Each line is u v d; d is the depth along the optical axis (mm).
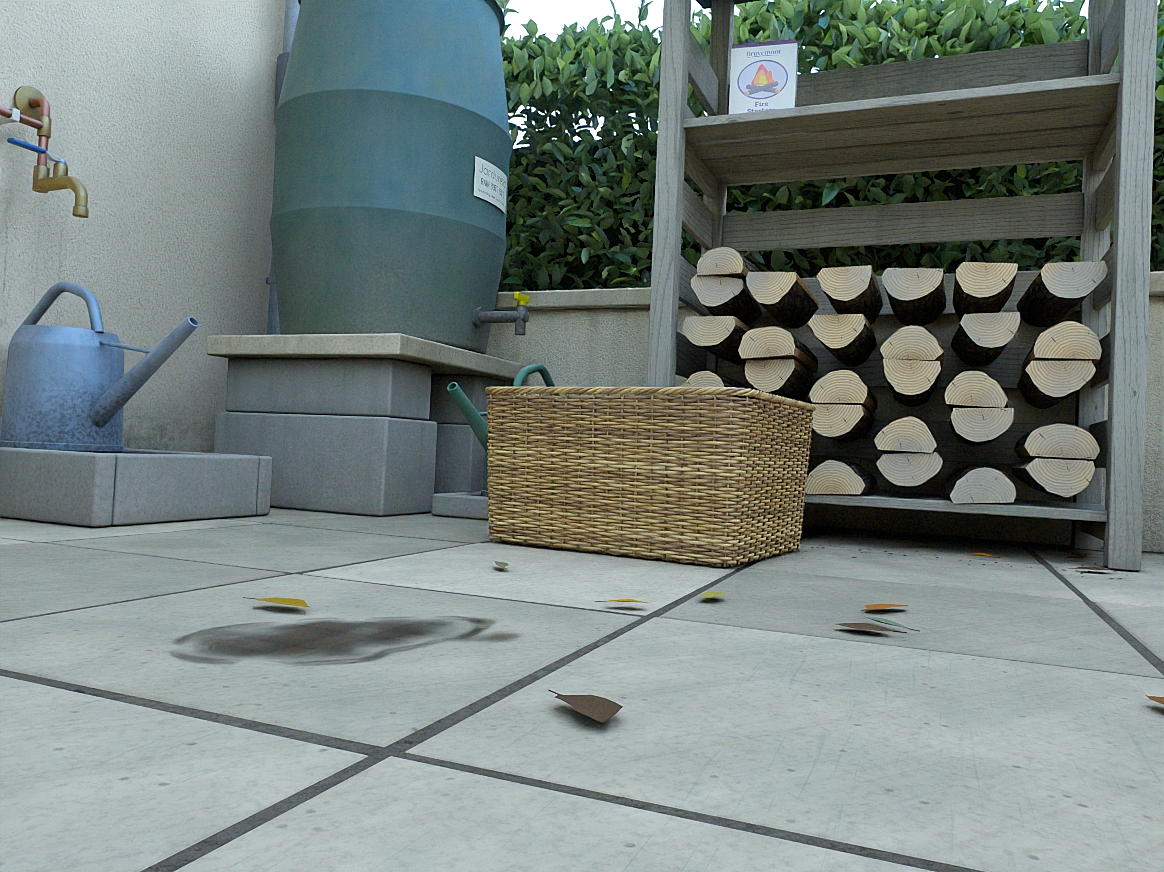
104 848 306
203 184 2040
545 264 2678
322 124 1786
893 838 344
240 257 2155
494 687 533
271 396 1838
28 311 1659
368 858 304
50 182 1600
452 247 1835
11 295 1628
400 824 333
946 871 320
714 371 1979
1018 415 1791
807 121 1616
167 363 1962
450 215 1822
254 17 2171
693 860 314
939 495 1768
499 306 2231
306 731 441
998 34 2200
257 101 2190
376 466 1703
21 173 1638
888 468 1506
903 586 1057
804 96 1943
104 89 1793
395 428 1726
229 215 2117
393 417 1744
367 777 377
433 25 1826
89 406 1494
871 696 550
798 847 329
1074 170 2161
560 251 2682
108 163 1807
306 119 1806
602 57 2595
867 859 321
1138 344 1355
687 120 1673
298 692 502
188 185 2000
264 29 2204
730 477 1139
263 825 327
